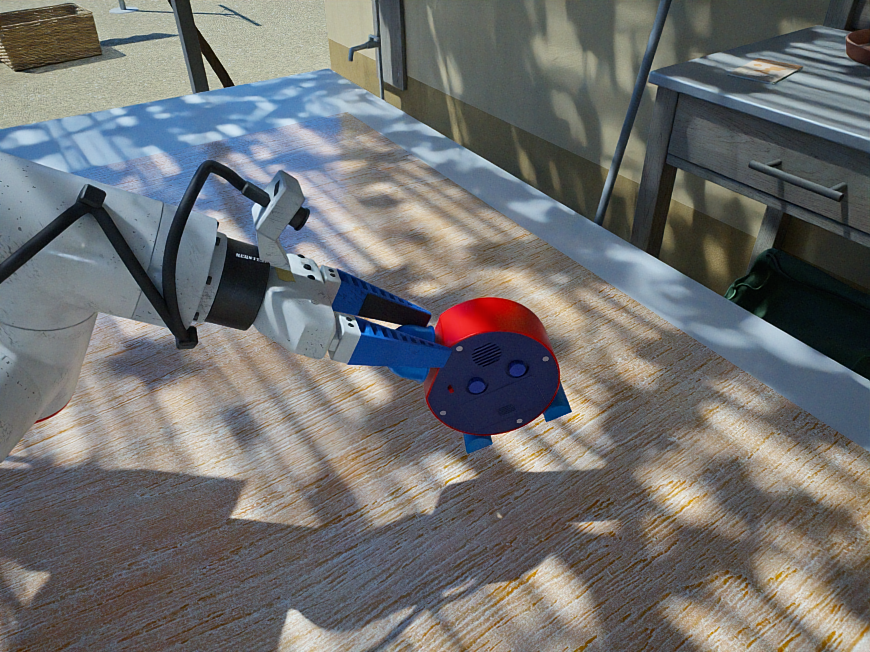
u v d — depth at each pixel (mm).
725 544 593
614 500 632
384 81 2948
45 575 582
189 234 425
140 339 841
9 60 4075
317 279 498
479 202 1118
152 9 5378
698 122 1120
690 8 1622
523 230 1040
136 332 852
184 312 430
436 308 881
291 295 456
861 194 945
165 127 1414
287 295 454
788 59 1177
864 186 938
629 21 1778
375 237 1032
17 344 427
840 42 1249
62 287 402
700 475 654
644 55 1609
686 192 1813
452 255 986
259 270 451
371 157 1272
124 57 4331
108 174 1231
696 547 591
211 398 753
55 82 3943
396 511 626
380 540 602
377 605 553
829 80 1085
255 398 752
